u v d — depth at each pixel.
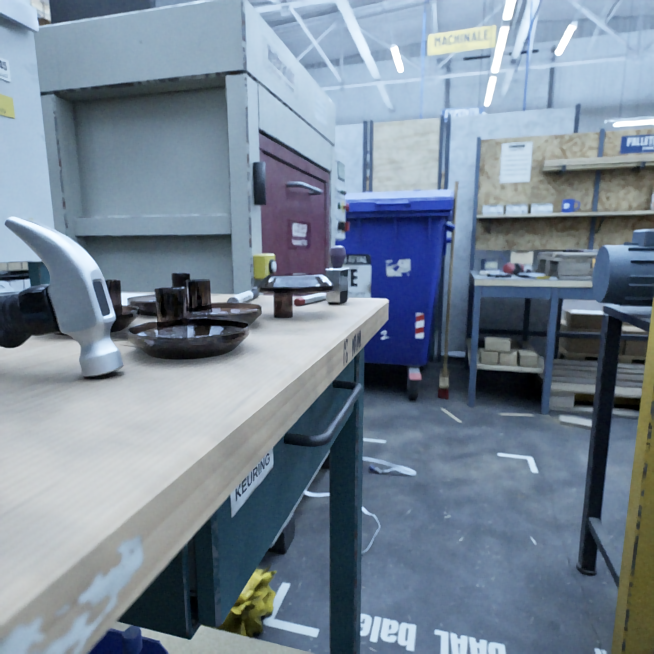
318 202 1.858
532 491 1.885
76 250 0.303
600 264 1.130
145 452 0.201
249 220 1.223
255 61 1.208
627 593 0.819
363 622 1.231
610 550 1.229
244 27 1.146
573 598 1.315
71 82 1.297
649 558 0.793
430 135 3.717
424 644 1.163
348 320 0.559
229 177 1.220
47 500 0.163
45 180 0.921
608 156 3.259
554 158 3.350
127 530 0.159
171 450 0.203
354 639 0.831
